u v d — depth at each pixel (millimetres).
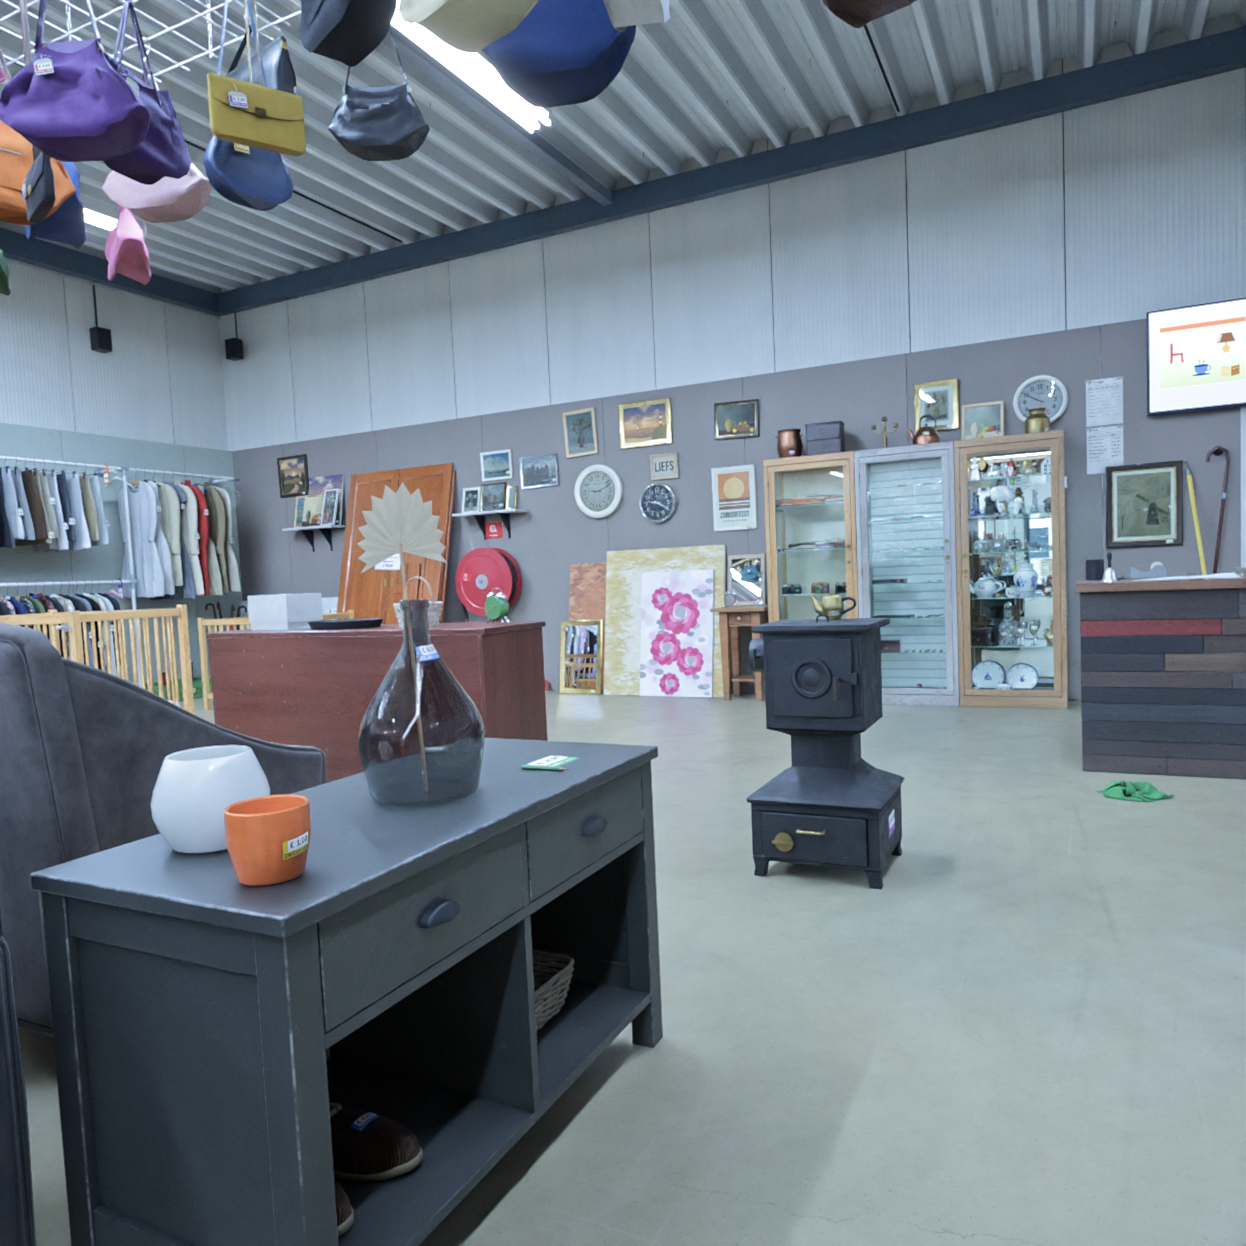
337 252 8578
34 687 1600
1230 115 5541
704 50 5639
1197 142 5625
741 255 6969
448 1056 1531
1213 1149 1474
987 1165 1459
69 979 1189
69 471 7945
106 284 8381
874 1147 1517
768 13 5267
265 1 4908
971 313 6273
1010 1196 1386
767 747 4962
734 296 7017
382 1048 1597
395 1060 1585
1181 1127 1533
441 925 1250
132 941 1130
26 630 1625
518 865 1423
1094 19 5275
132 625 5022
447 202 7708
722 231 7022
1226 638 3804
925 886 2727
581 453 7618
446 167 6824
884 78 5765
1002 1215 1347
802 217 6740
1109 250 5878
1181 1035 1824
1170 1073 1693
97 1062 1198
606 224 7456
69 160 2382
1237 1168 1426
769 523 6541
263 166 2533
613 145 6709
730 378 7080
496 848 1370
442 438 8267
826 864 2778
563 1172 1489
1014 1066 1740
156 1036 1138
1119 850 2978
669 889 2800
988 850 3038
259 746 2009
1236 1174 1412
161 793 1226
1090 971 2122
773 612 6576
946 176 6280
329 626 3884
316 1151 1041
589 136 6425
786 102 6318
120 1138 1188
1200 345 5575
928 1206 1372
